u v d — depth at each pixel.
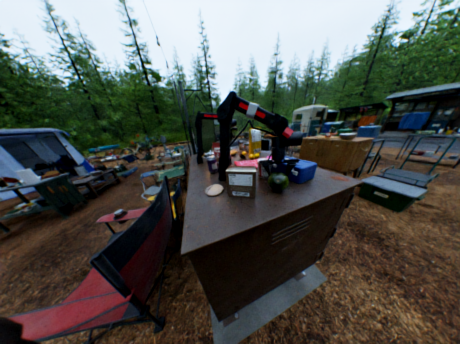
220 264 0.341
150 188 1.688
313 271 0.862
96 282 0.655
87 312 0.384
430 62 10.062
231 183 0.422
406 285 0.726
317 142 1.976
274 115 0.398
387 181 1.485
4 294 0.830
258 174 0.603
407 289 0.708
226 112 0.428
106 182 2.677
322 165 1.971
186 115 1.423
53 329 0.349
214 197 0.455
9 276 0.958
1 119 6.553
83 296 0.584
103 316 0.490
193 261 0.291
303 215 0.410
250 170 0.392
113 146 8.011
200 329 0.645
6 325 0.073
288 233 0.410
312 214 0.434
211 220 0.340
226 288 0.421
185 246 0.268
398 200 1.274
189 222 0.339
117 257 0.366
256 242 0.365
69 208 1.771
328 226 0.555
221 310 0.493
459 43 8.237
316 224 0.488
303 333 0.601
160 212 0.626
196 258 0.291
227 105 0.416
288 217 0.376
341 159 1.682
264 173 0.563
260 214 0.346
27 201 1.769
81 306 0.401
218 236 0.286
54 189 1.642
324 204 0.438
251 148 1.038
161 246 0.623
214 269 0.341
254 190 0.408
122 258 0.383
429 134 2.428
